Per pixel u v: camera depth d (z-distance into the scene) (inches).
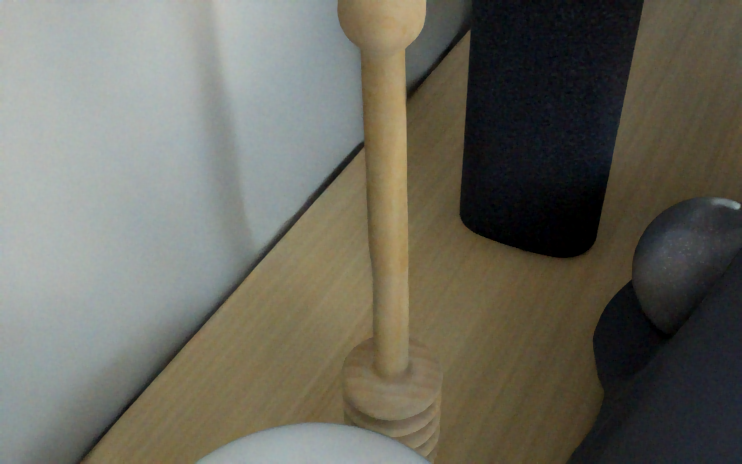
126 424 7.84
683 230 7.54
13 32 5.74
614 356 8.02
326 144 10.27
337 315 8.83
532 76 8.17
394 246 6.03
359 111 10.80
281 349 8.50
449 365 8.42
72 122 6.47
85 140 6.65
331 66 9.79
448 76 11.99
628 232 9.83
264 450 5.95
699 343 6.30
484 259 9.46
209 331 8.64
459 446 7.77
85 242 7.01
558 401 8.15
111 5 6.46
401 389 6.92
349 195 10.16
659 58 12.47
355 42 4.94
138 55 6.89
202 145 8.04
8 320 6.51
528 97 8.32
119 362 7.93
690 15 13.37
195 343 8.52
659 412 6.20
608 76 8.02
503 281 9.24
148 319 8.13
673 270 7.48
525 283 9.22
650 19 13.25
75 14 6.17
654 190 10.37
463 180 9.52
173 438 7.75
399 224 5.92
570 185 8.82
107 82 6.67
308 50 9.23
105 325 7.58
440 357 8.48
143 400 8.03
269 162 9.22
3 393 6.70
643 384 6.41
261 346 8.52
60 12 6.05
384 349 6.73
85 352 7.44
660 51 12.60
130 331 7.93
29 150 6.18
